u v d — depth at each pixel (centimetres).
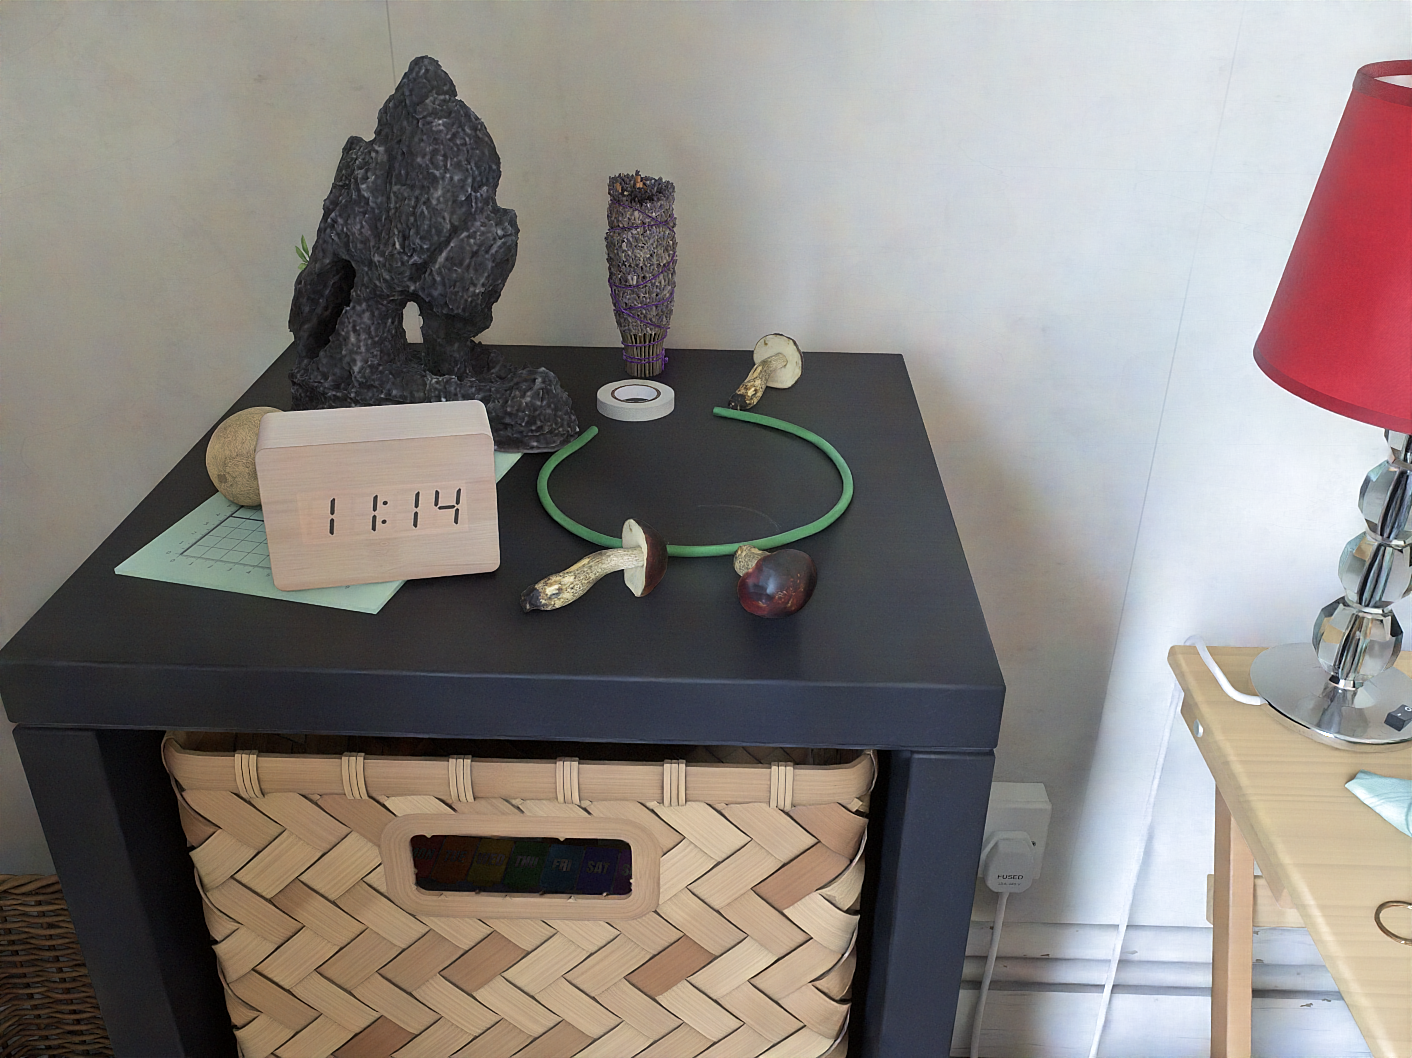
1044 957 119.9
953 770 52.6
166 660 51.2
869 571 58.5
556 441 69.2
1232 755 77.2
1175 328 90.7
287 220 88.4
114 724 52.4
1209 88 82.8
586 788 54.3
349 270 71.4
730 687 50.8
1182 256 88.2
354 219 67.0
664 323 78.7
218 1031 66.6
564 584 54.4
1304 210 86.5
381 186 66.3
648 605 55.6
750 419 73.6
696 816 55.1
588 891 86.3
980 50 82.0
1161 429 94.5
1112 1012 121.6
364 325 69.8
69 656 51.4
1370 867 68.7
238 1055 69.5
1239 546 99.2
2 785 105.5
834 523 62.7
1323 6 80.2
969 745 51.9
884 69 82.7
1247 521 98.1
